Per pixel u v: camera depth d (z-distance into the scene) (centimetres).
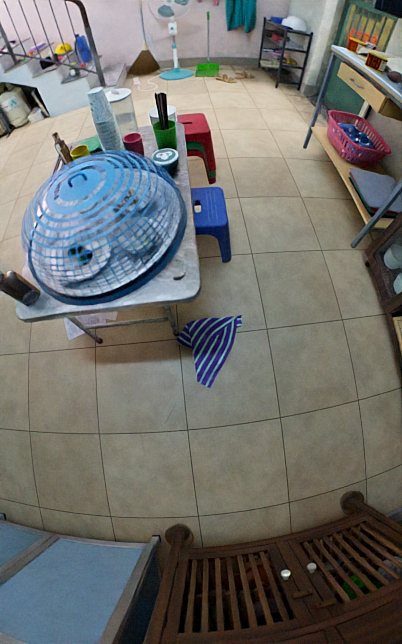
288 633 25.7
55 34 131.6
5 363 107.3
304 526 85.0
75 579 46.4
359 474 91.3
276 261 123.2
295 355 109.0
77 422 99.9
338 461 93.9
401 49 64.0
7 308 116.7
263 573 56.5
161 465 95.0
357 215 134.5
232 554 63.9
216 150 150.9
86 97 173.3
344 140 111.6
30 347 110.1
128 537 83.8
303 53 156.2
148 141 89.8
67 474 92.1
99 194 55.8
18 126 181.9
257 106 174.2
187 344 109.1
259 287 118.9
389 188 108.3
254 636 26.7
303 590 39.4
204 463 95.4
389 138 109.9
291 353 109.3
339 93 158.4
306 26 124.7
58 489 89.5
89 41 118.9
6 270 124.3
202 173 143.0
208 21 145.8
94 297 64.5
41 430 97.9
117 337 111.8
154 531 85.3
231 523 86.8
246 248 125.5
